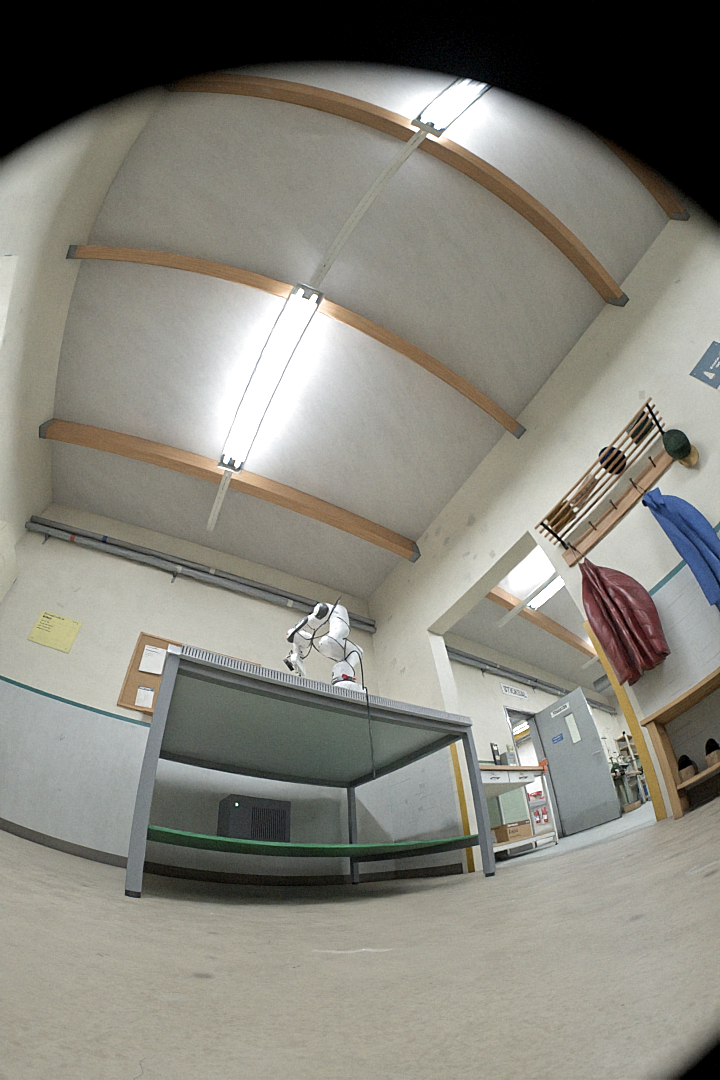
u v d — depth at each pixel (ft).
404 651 10.927
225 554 12.154
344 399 8.004
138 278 4.613
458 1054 0.275
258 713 5.140
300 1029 0.460
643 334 3.478
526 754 30.799
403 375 7.373
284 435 8.843
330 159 2.388
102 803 5.912
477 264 4.519
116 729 7.041
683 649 3.345
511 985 0.530
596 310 4.535
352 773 7.882
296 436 8.882
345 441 9.026
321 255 4.762
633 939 0.453
